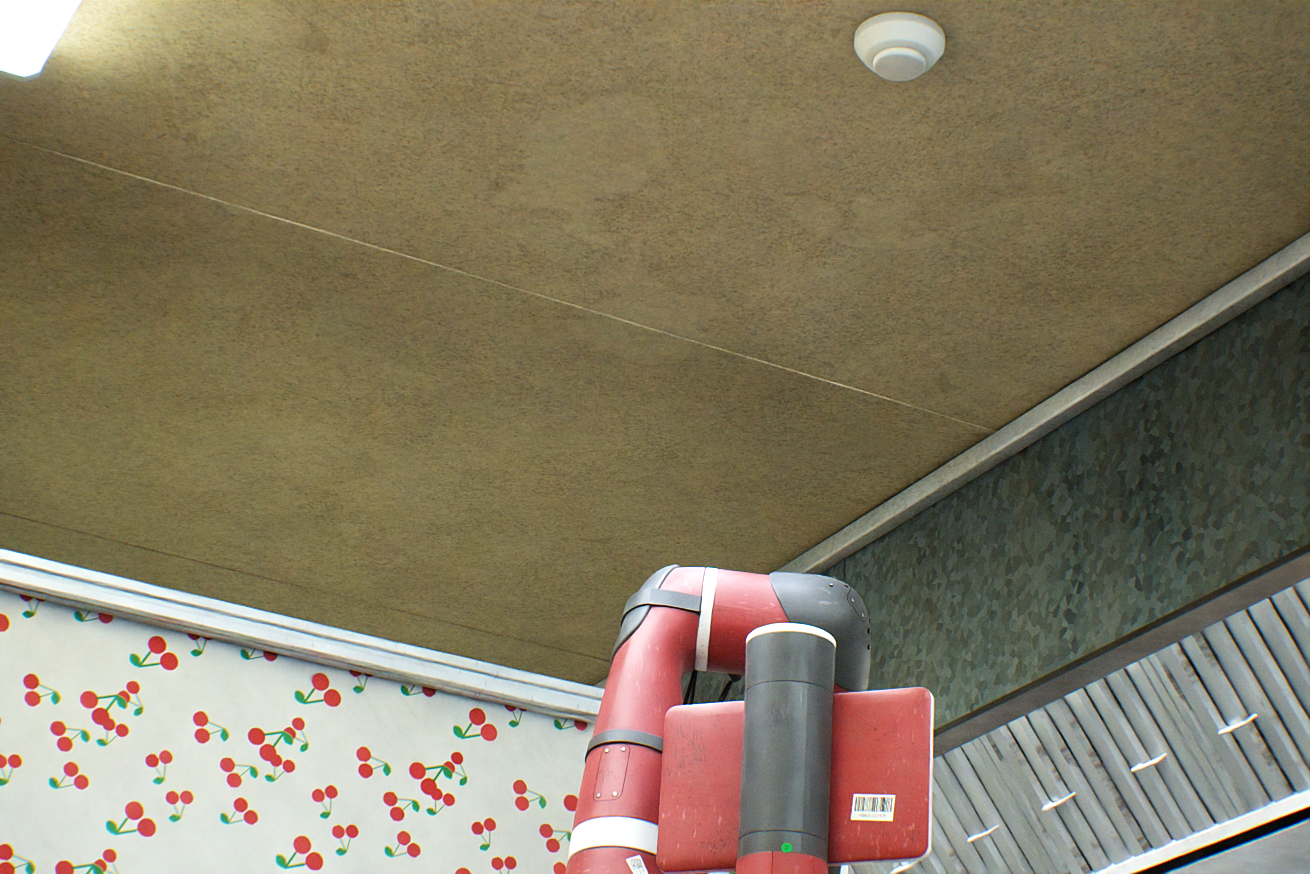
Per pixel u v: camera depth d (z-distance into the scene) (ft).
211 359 12.643
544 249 11.515
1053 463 12.505
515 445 13.326
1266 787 13.970
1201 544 11.279
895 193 10.932
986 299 11.702
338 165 10.967
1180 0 9.582
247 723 11.180
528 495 13.869
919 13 9.761
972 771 15.819
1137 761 14.654
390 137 10.748
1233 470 11.208
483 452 13.422
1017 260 11.374
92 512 14.401
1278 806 13.921
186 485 13.999
